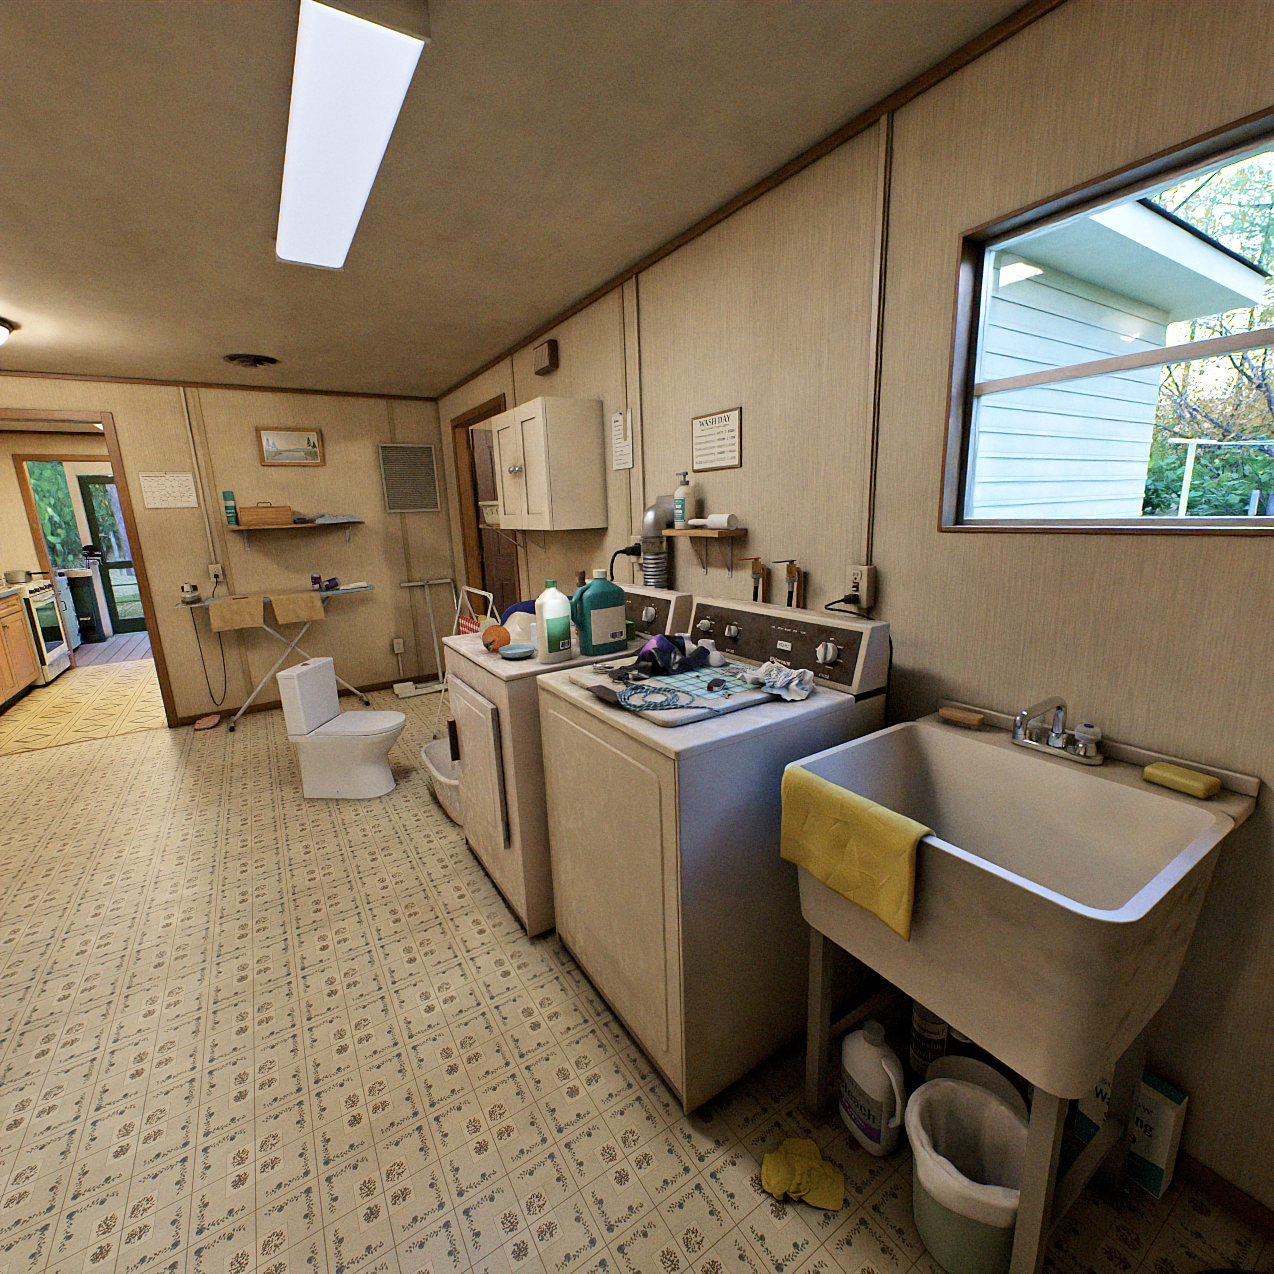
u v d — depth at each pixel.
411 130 1.443
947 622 1.468
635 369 2.417
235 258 2.106
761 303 1.815
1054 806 1.198
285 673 2.830
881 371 1.517
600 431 2.683
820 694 1.456
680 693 1.439
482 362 3.683
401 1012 1.696
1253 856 1.057
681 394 2.197
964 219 1.301
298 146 1.382
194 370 3.615
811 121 1.467
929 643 1.516
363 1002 1.736
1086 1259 1.094
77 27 1.111
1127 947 0.779
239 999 1.764
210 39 1.150
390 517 4.707
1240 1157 1.136
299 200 1.613
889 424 1.520
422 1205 1.219
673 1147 1.312
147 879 2.381
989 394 1.381
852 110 1.431
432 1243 1.155
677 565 2.373
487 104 1.362
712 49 1.223
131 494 3.847
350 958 1.912
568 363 2.875
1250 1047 1.099
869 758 1.353
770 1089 1.433
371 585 4.529
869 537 1.611
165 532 3.971
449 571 5.025
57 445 5.690
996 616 1.368
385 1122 1.390
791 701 1.412
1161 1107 1.154
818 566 1.779
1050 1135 0.904
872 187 1.466
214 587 4.165
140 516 3.889
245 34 1.141
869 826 1.021
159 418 3.860
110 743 3.898
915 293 1.415
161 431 3.876
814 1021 1.311
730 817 1.269
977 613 1.403
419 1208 1.214
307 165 1.456
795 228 1.672
